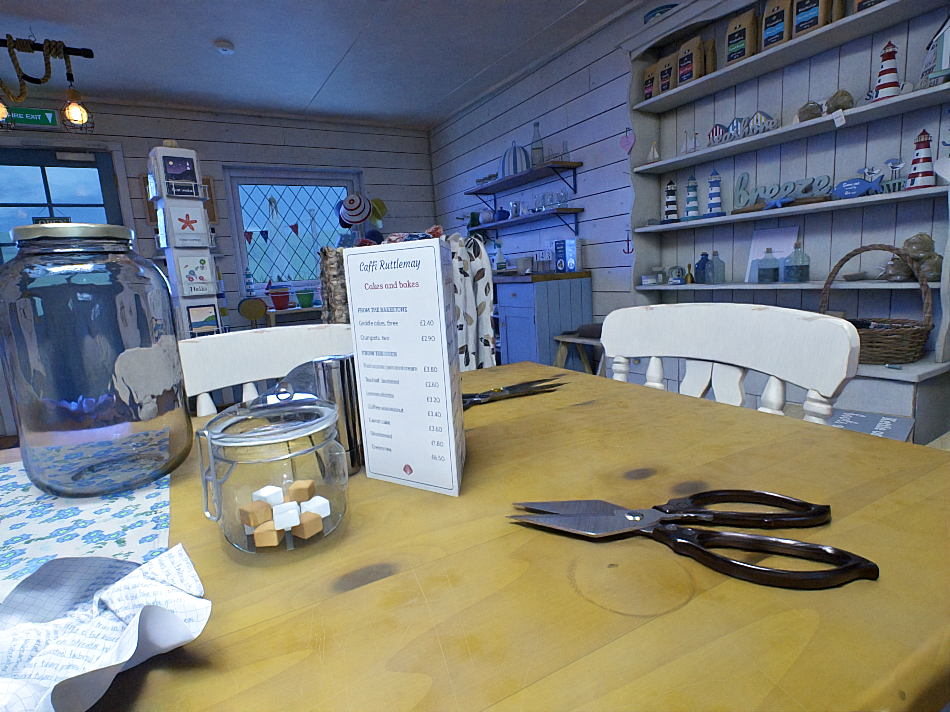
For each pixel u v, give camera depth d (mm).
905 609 254
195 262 2202
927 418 1575
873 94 1802
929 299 1578
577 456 487
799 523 333
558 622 262
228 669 245
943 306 1582
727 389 790
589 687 220
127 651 217
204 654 256
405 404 430
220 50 2911
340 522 386
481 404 701
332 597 295
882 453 446
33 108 3474
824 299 1833
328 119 4453
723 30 2268
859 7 1706
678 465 450
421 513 392
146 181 3864
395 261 409
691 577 291
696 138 2323
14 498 474
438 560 326
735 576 287
